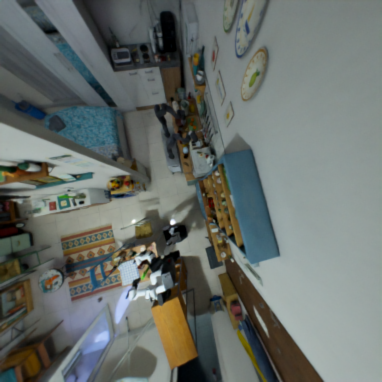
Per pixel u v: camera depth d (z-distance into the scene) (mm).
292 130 436
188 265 2365
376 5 224
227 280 2198
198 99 1393
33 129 604
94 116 1950
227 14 635
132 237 2329
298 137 420
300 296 578
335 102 308
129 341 2023
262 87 525
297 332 660
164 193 2448
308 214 447
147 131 2531
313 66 336
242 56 581
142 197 2408
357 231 322
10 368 1616
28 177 831
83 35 1348
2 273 1727
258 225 652
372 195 281
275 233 657
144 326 2211
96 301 2188
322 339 509
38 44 1339
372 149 266
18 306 1980
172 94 2334
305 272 518
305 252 496
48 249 2200
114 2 1377
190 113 1738
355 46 258
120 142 2107
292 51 379
